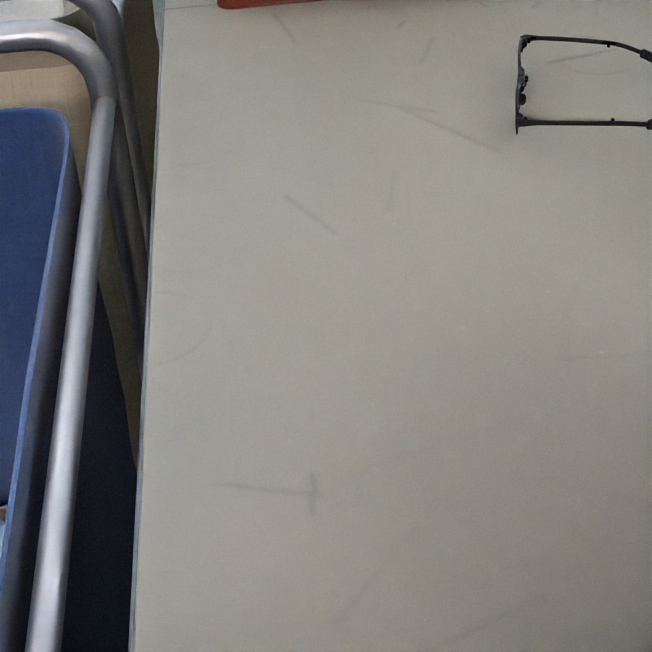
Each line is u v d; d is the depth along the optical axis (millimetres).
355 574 696
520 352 824
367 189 977
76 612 956
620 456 748
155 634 675
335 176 994
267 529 725
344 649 659
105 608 1077
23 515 823
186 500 746
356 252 918
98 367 1170
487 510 724
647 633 653
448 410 788
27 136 1190
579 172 975
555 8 1181
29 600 820
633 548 696
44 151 1195
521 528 712
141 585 701
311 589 690
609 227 919
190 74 1134
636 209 933
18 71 1340
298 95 1093
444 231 929
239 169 1011
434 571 694
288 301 880
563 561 692
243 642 667
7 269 1264
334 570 699
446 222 937
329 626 671
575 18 1163
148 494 752
